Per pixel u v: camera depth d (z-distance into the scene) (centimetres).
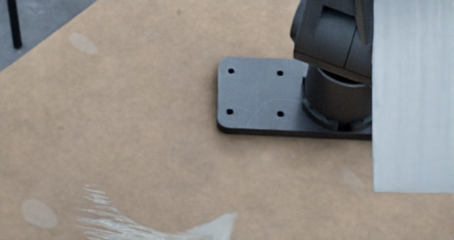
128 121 81.4
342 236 76.5
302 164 79.9
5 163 78.8
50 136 80.4
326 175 79.4
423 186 38.6
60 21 203.8
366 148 80.9
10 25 194.4
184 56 85.3
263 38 86.7
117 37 86.1
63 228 75.9
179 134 81.0
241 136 81.1
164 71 84.3
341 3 68.1
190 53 85.5
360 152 80.7
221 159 79.8
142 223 76.4
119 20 87.1
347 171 79.7
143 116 81.8
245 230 76.5
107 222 76.4
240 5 88.6
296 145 80.8
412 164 37.3
